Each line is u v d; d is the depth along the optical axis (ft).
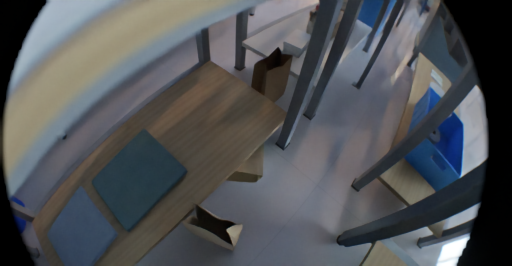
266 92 3.005
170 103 2.722
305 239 2.546
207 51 2.961
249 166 2.897
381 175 2.366
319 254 2.445
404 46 5.162
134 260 1.785
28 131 0.240
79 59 0.272
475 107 4.382
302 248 2.488
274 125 2.628
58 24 0.232
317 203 2.783
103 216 1.954
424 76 3.550
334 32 3.420
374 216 2.686
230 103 2.755
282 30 3.549
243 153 2.434
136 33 0.340
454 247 2.254
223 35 4.421
